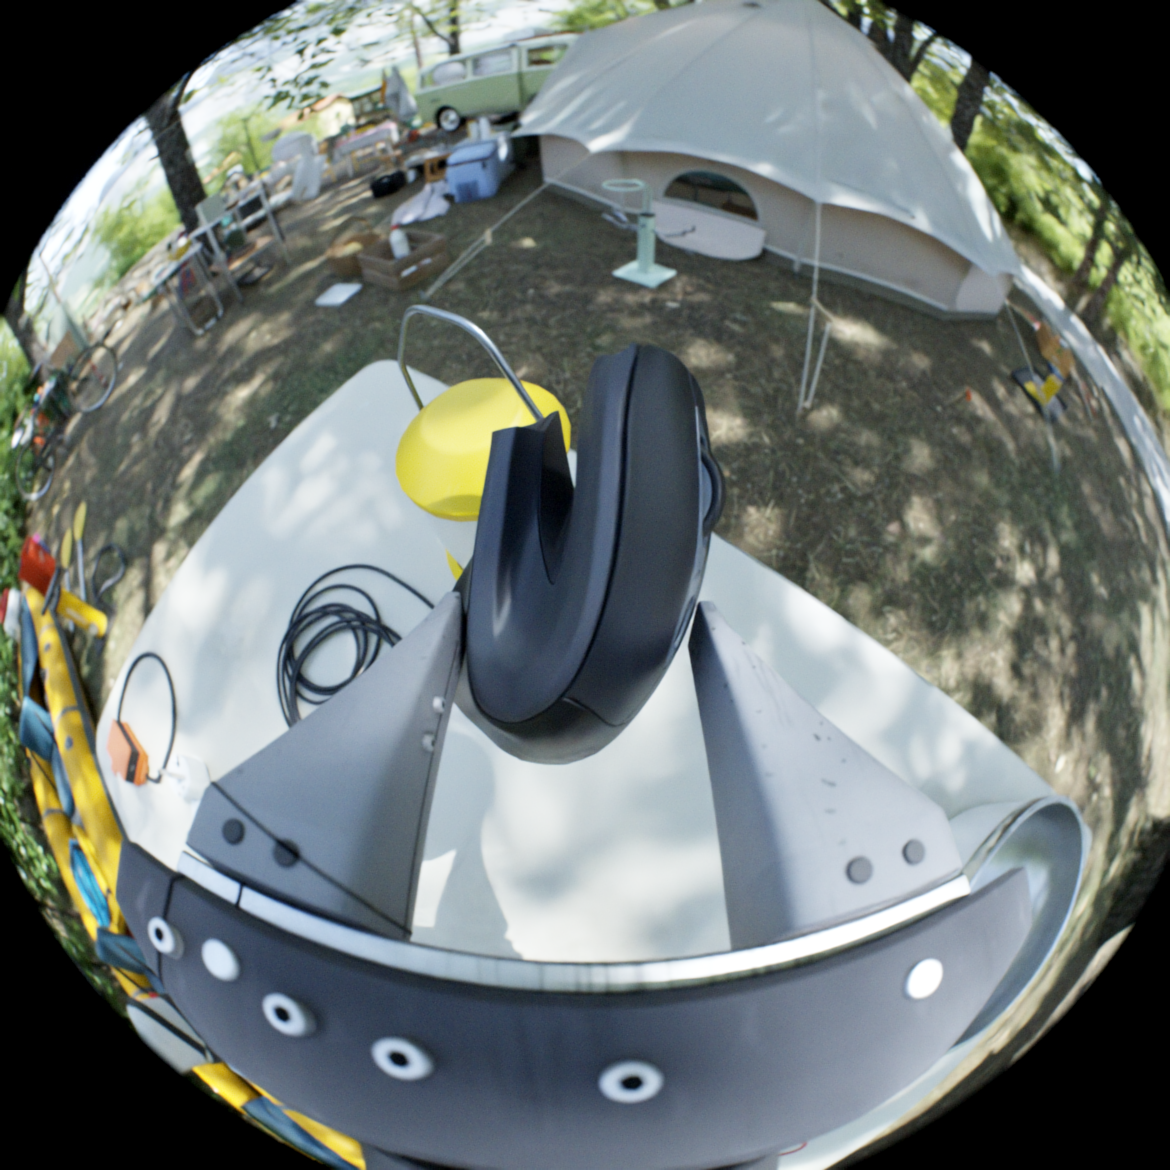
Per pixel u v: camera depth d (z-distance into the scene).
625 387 0.077
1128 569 0.994
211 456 1.359
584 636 0.076
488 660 0.096
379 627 0.287
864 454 1.223
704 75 1.120
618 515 0.076
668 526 0.080
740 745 0.071
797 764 0.063
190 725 0.262
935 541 1.095
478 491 0.172
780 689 0.079
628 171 1.643
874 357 1.444
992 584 1.024
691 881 0.224
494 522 0.103
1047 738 0.794
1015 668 0.907
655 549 0.079
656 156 1.495
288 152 1.904
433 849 0.235
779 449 1.232
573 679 0.079
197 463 1.364
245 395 1.515
